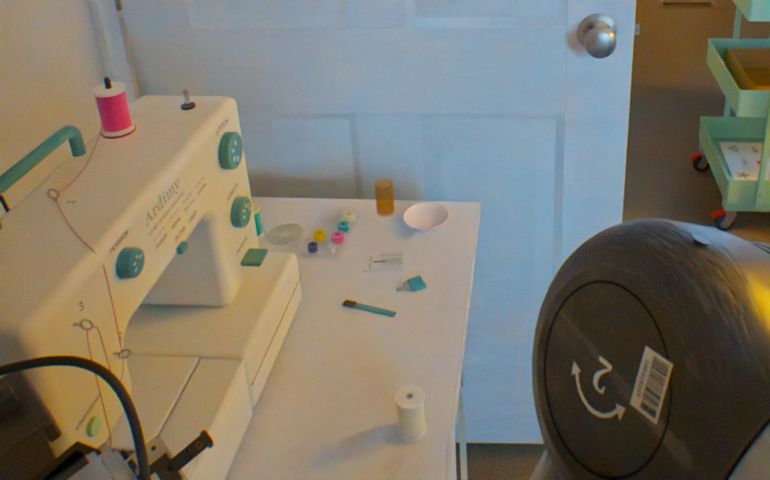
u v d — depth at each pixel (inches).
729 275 9.10
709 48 97.22
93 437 21.79
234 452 28.33
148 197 24.99
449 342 34.10
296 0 48.60
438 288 37.55
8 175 23.61
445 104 51.02
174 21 49.24
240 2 48.79
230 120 31.41
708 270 9.13
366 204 44.65
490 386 60.64
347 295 37.17
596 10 48.12
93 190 25.15
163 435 26.00
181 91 51.20
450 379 32.08
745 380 8.34
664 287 9.18
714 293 8.90
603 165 52.48
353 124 51.96
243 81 50.79
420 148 52.67
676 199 97.73
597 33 46.20
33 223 23.41
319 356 33.43
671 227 9.96
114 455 14.40
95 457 14.33
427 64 49.92
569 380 10.06
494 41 49.15
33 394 16.47
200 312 31.72
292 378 32.27
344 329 34.97
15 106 39.57
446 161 52.87
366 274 38.64
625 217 94.15
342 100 51.13
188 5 48.87
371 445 29.08
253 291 32.91
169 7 48.88
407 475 27.85
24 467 15.72
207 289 31.34
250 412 29.91
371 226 42.56
